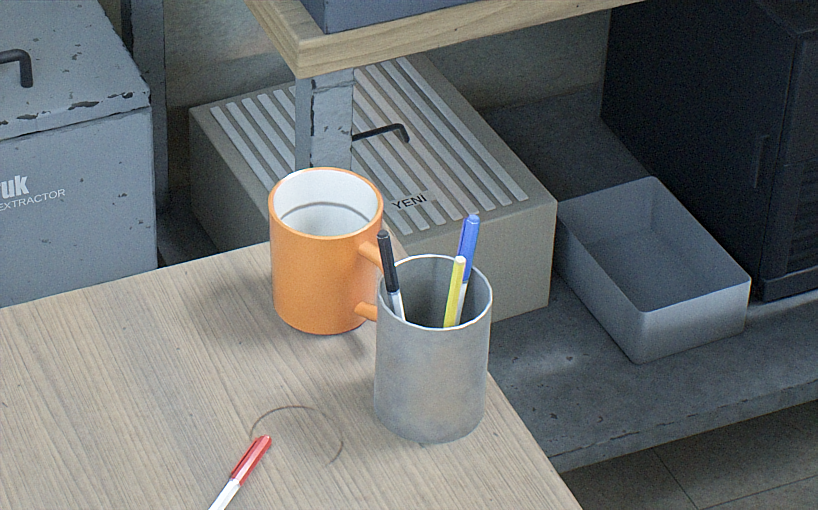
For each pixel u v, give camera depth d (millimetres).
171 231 2558
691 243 2450
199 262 1607
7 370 1517
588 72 2910
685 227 2455
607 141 2676
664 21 2493
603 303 2382
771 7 2269
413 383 1422
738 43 2345
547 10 1859
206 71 2693
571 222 2487
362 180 1534
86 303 1573
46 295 2164
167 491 1418
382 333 1424
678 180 2540
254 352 1525
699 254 2438
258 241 2380
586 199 2477
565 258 2446
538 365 2352
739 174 2401
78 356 1527
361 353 1521
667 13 2483
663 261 2483
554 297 2442
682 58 2471
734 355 2356
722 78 2393
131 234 2159
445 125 2459
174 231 2558
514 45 2841
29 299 2160
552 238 2374
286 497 1411
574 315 2416
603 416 2285
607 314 2378
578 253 2412
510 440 1447
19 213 2098
